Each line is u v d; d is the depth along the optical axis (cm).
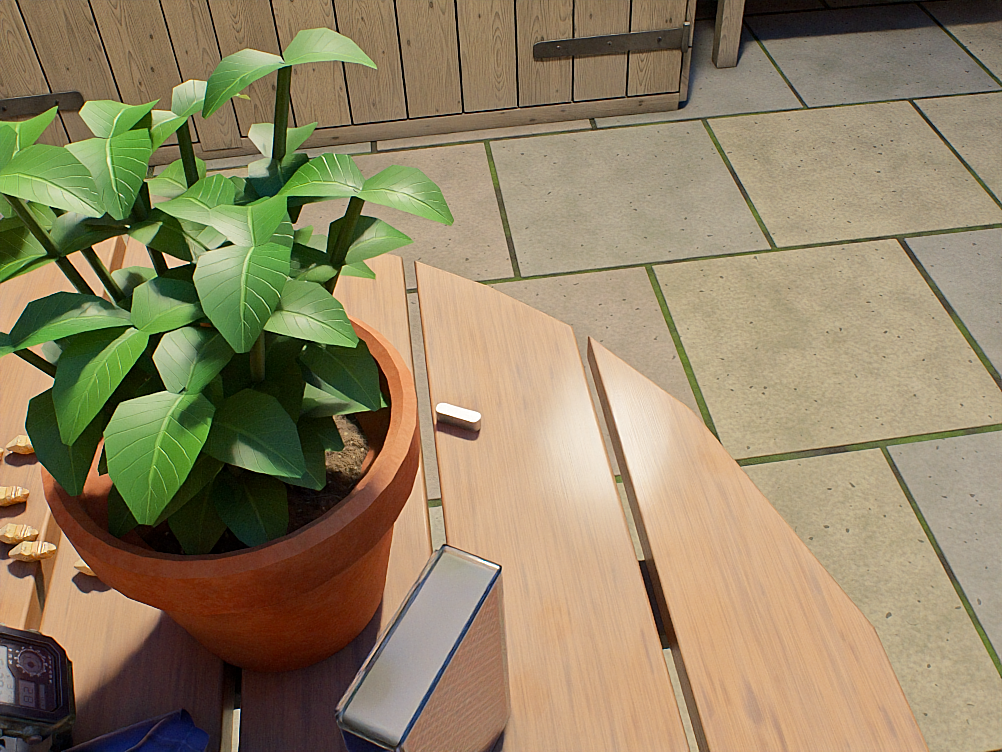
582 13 183.8
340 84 187.3
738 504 39.9
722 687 34.2
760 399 142.6
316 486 29.3
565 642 35.7
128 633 36.6
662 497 40.3
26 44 173.0
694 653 35.2
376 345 33.1
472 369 46.0
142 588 27.8
